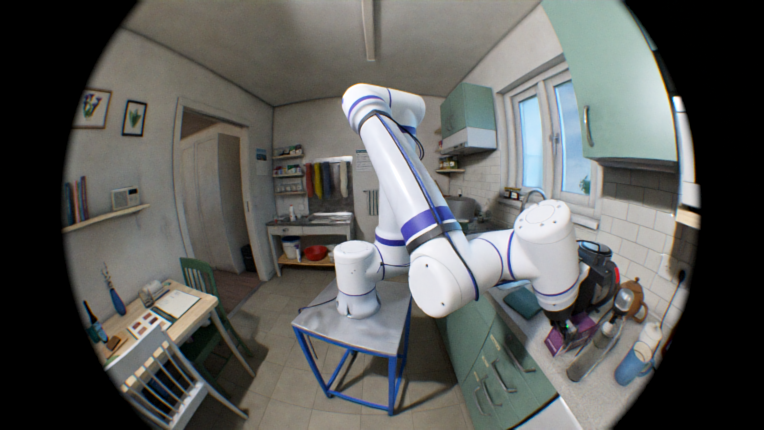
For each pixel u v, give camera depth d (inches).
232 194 83.06
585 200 23.04
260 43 33.35
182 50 18.31
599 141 10.63
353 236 98.31
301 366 37.18
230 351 34.65
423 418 22.52
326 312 26.21
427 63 55.53
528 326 13.95
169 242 28.77
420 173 12.38
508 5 18.45
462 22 30.30
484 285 9.09
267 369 33.10
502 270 9.98
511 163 48.39
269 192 89.92
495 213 54.48
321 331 21.91
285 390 27.95
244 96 59.10
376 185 95.89
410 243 10.83
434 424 20.40
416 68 59.95
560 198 30.71
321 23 32.02
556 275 7.11
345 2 25.31
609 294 7.67
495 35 31.85
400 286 33.89
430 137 91.41
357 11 29.08
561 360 7.73
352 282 24.43
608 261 9.09
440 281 8.27
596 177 19.56
